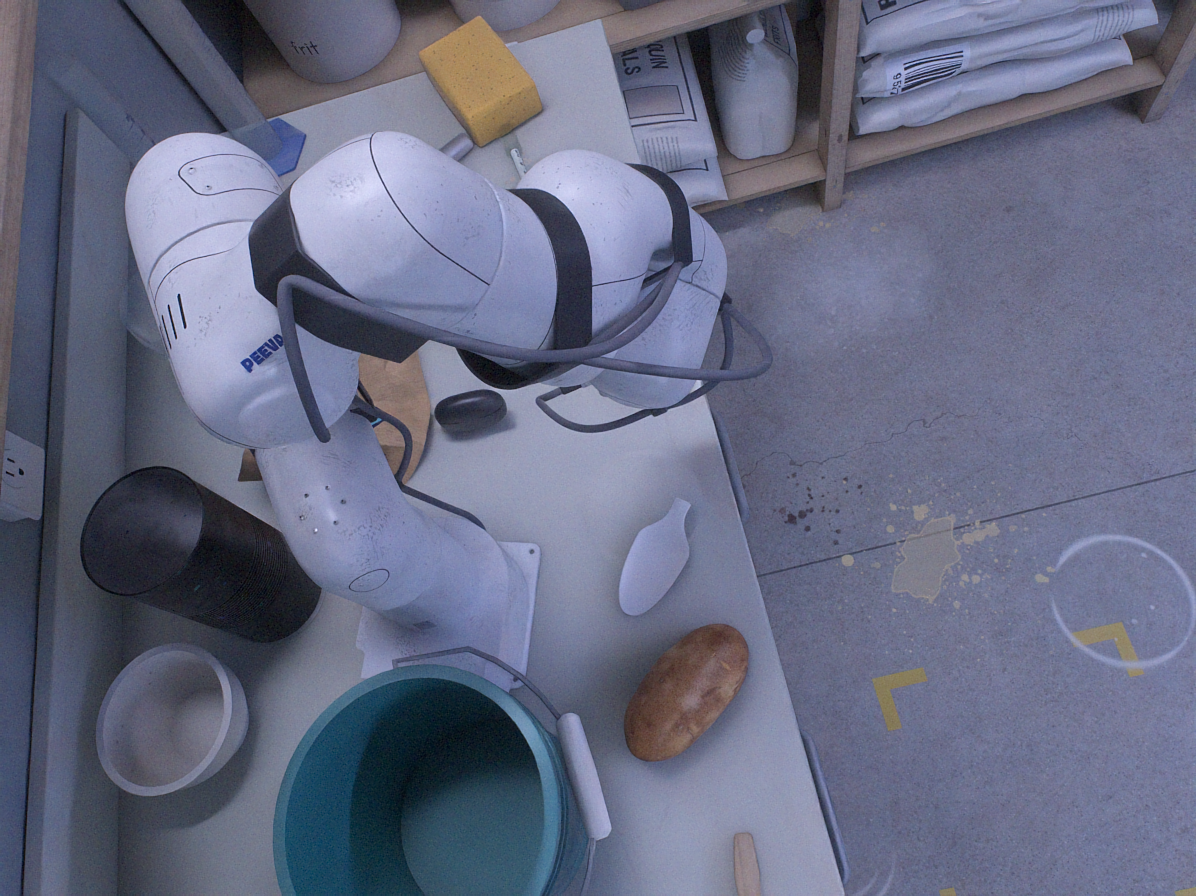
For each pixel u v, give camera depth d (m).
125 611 0.884
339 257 0.359
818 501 1.724
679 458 0.839
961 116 1.832
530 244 0.415
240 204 0.418
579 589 0.810
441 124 1.045
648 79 1.689
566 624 0.800
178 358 0.394
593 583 0.809
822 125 1.772
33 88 0.993
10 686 0.752
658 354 0.537
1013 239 1.853
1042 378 1.734
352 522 0.561
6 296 0.615
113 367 0.971
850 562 1.668
